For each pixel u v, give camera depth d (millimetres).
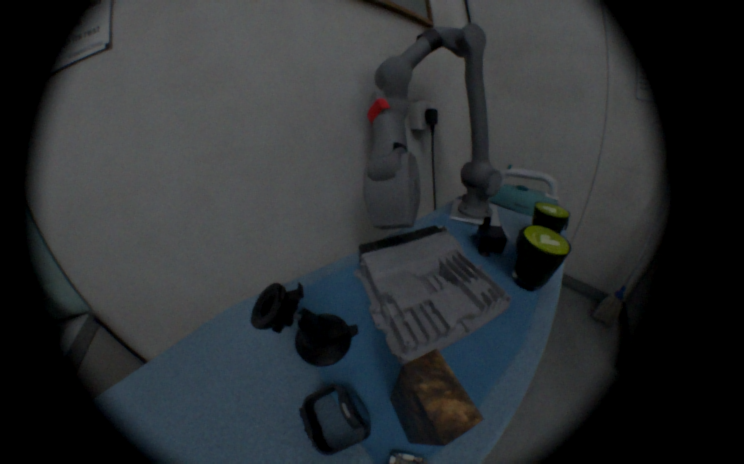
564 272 847
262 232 359
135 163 195
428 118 451
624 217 444
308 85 321
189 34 179
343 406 107
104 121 143
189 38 182
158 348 264
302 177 374
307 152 364
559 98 364
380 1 308
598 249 612
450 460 65
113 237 190
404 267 278
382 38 364
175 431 73
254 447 85
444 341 179
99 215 168
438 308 202
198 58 204
